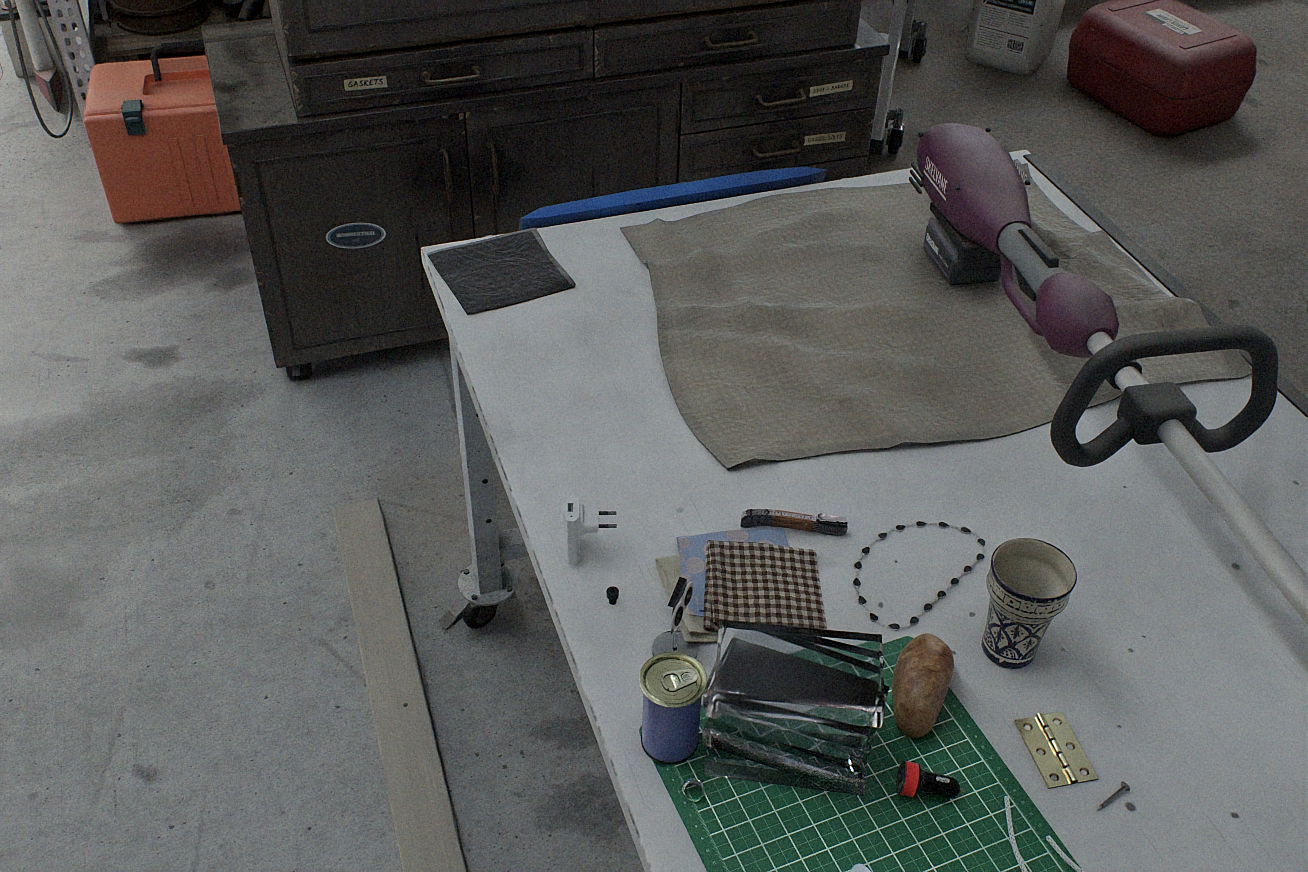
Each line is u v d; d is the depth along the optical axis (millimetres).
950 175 1686
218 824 1984
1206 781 1184
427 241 2633
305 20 2269
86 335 2890
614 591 1320
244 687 2178
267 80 2491
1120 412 1349
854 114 2781
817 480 1473
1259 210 3417
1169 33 3656
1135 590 1358
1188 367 1640
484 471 2036
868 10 4316
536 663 2232
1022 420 1557
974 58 4026
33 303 2974
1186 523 1435
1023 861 1115
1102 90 3801
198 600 2319
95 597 2318
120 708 2140
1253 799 1171
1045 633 1311
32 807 1998
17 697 2152
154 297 3004
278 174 2432
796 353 1615
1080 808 1160
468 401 1933
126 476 2554
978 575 1369
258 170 2411
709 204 1913
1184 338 1253
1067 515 1440
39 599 2312
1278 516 1448
